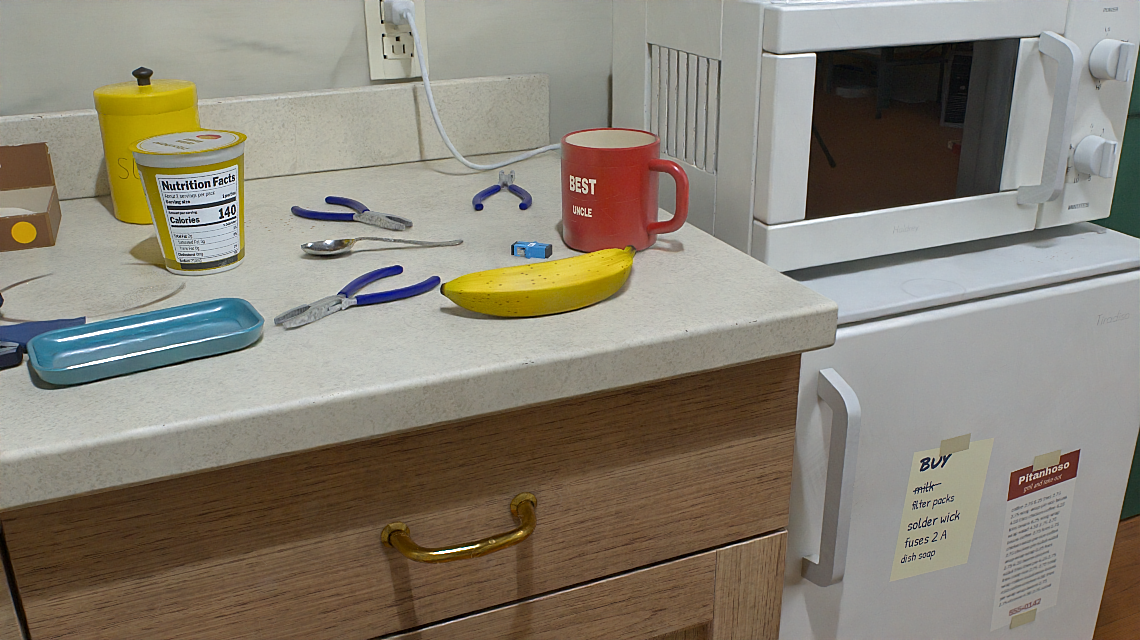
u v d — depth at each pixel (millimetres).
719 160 1023
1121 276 1070
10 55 1052
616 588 836
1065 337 1061
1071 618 1240
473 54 1245
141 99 958
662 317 768
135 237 965
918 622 1124
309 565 717
